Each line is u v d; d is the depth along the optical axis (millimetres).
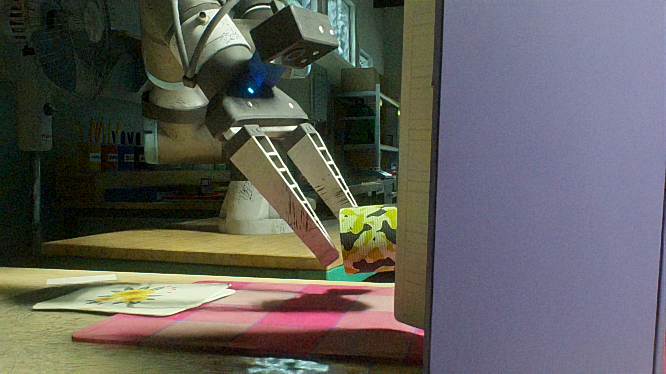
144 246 787
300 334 433
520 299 212
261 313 496
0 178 1871
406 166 424
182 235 912
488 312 199
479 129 189
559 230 227
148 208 1948
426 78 408
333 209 570
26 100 1600
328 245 491
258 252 724
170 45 562
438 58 174
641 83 268
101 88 1694
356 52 6720
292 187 497
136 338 426
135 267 779
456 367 189
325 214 4146
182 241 838
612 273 261
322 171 571
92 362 384
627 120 261
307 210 493
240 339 422
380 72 8145
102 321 474
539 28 208
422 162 412
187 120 886
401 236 429
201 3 553
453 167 181
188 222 1129
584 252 242
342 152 3610
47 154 2068
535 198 214
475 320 194
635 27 260
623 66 254
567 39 221
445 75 175
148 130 890
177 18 527
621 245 266
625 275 271
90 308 515
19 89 1601
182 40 532
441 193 178
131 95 2547
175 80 671
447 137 178
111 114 2414
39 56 1504
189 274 750
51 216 2087
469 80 183
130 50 2448
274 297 557
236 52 546
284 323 464
